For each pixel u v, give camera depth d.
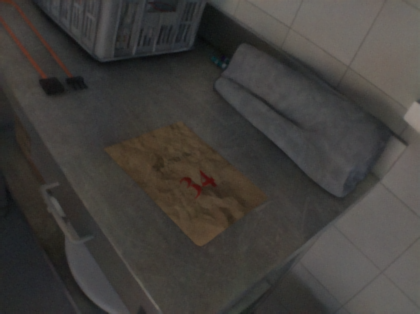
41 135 0.531
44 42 0.723
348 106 0.642
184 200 0.527
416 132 0.689
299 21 0.810
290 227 0.557
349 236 0.876
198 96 0.761
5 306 1.084
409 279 0.782
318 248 0.959
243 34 0.909
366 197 0.814
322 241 0.943
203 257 0.464
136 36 0.753
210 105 0.749
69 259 0.824
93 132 0.574
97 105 0.629
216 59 0.902
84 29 0.737
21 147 1.072
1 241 1.246
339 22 0.741
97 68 0.720
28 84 0.612
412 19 0.629
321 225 0.583
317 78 0.795
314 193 0.641
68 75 0.664
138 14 0.720
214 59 0.903
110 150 0.554
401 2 0.634
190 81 0.799
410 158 0.713
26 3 0.854
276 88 0.714
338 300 0.955
